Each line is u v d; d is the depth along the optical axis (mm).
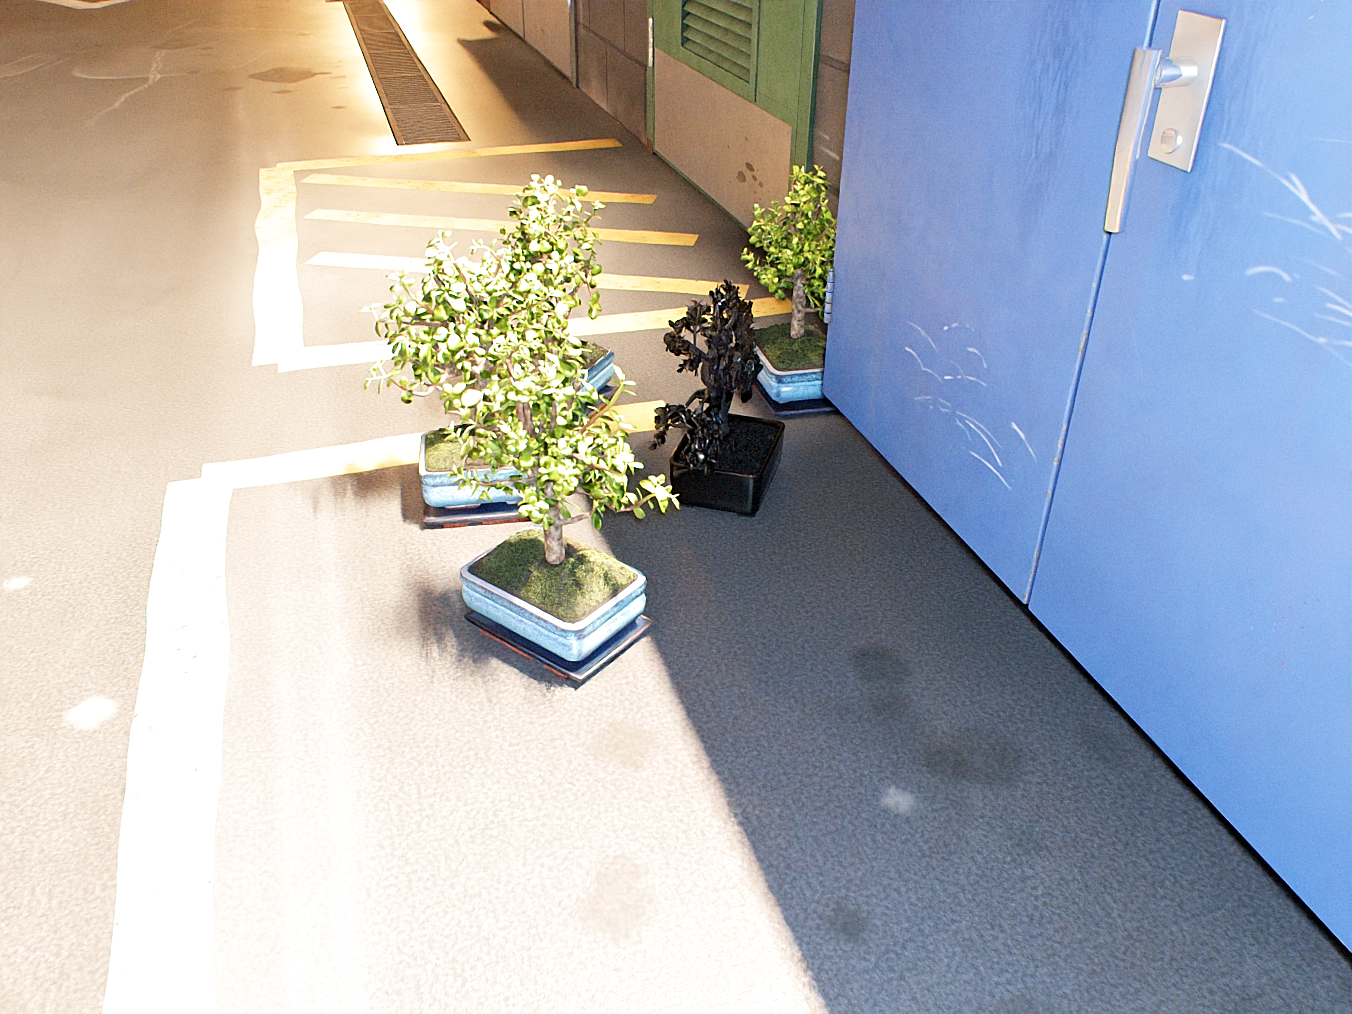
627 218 2389
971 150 897
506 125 3116
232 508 1372
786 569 1275
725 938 851
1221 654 709
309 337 1827
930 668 1128
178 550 1291
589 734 1042
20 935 838
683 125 2566
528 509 989
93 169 2717
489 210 2429
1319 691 634
